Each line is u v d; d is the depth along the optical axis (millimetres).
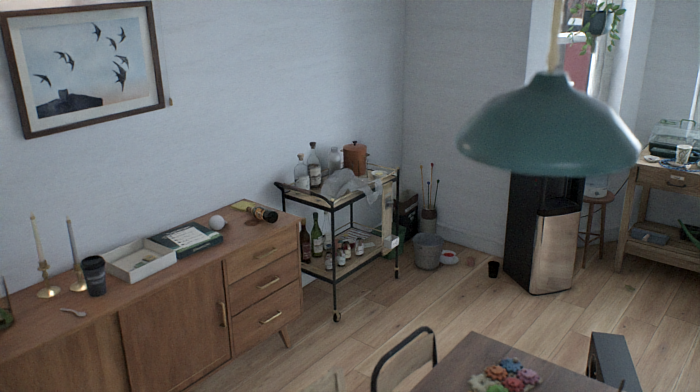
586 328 3586
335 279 3561
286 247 3187
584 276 4152
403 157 4751
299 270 3314
